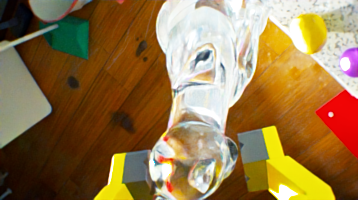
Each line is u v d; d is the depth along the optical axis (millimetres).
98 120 1974
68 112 2046
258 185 126
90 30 1736
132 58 1709
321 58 487
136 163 130
